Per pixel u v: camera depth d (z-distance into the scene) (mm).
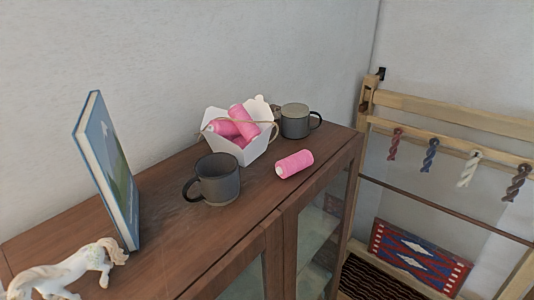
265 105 723
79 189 596
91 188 615
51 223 537
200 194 568
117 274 441
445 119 1364
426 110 1404
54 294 395
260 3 830
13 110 470
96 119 414
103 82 565
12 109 469
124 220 436
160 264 455
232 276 477
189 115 759
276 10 894
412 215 1762
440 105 1359
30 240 503
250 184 622
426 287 1890
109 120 498
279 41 955
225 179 530
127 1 552
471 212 1675
